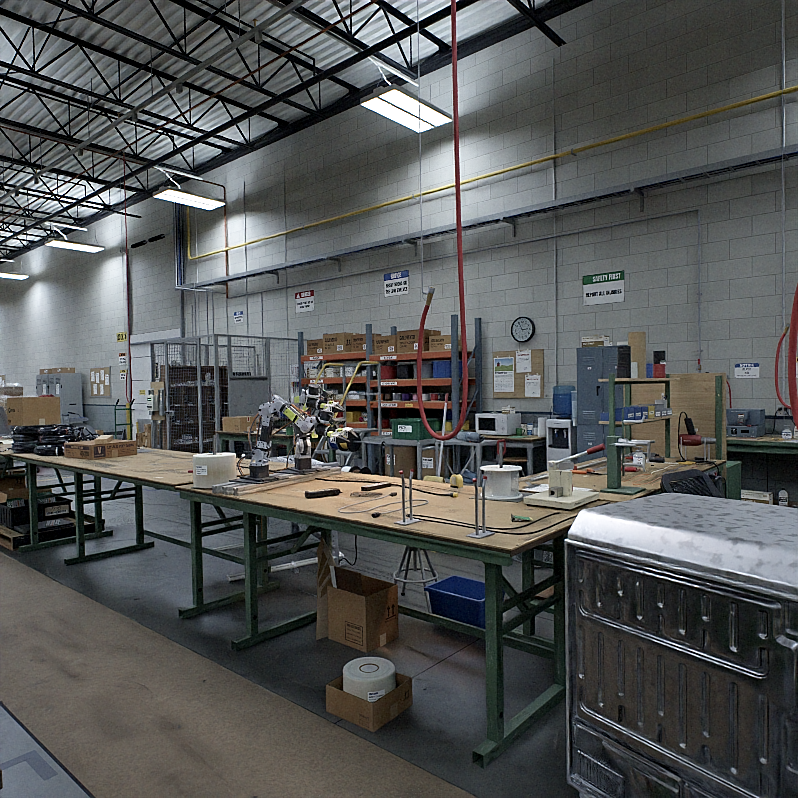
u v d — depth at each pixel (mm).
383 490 3141
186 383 10140
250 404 9245
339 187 9936
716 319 6326
